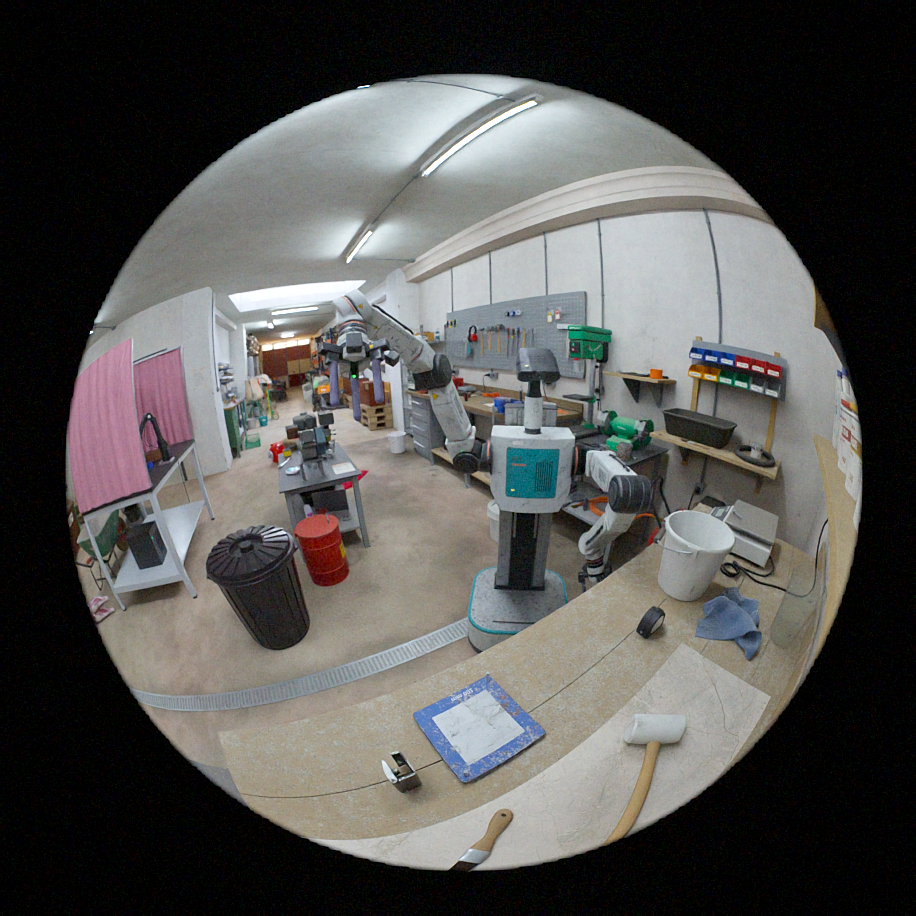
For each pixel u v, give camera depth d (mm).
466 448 1164
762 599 591
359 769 349
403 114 837
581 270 2282
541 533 1471
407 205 2241
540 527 1460
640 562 856
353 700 1207
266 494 3347
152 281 1785
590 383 2304
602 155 1168
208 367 3540
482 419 4112
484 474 3224
